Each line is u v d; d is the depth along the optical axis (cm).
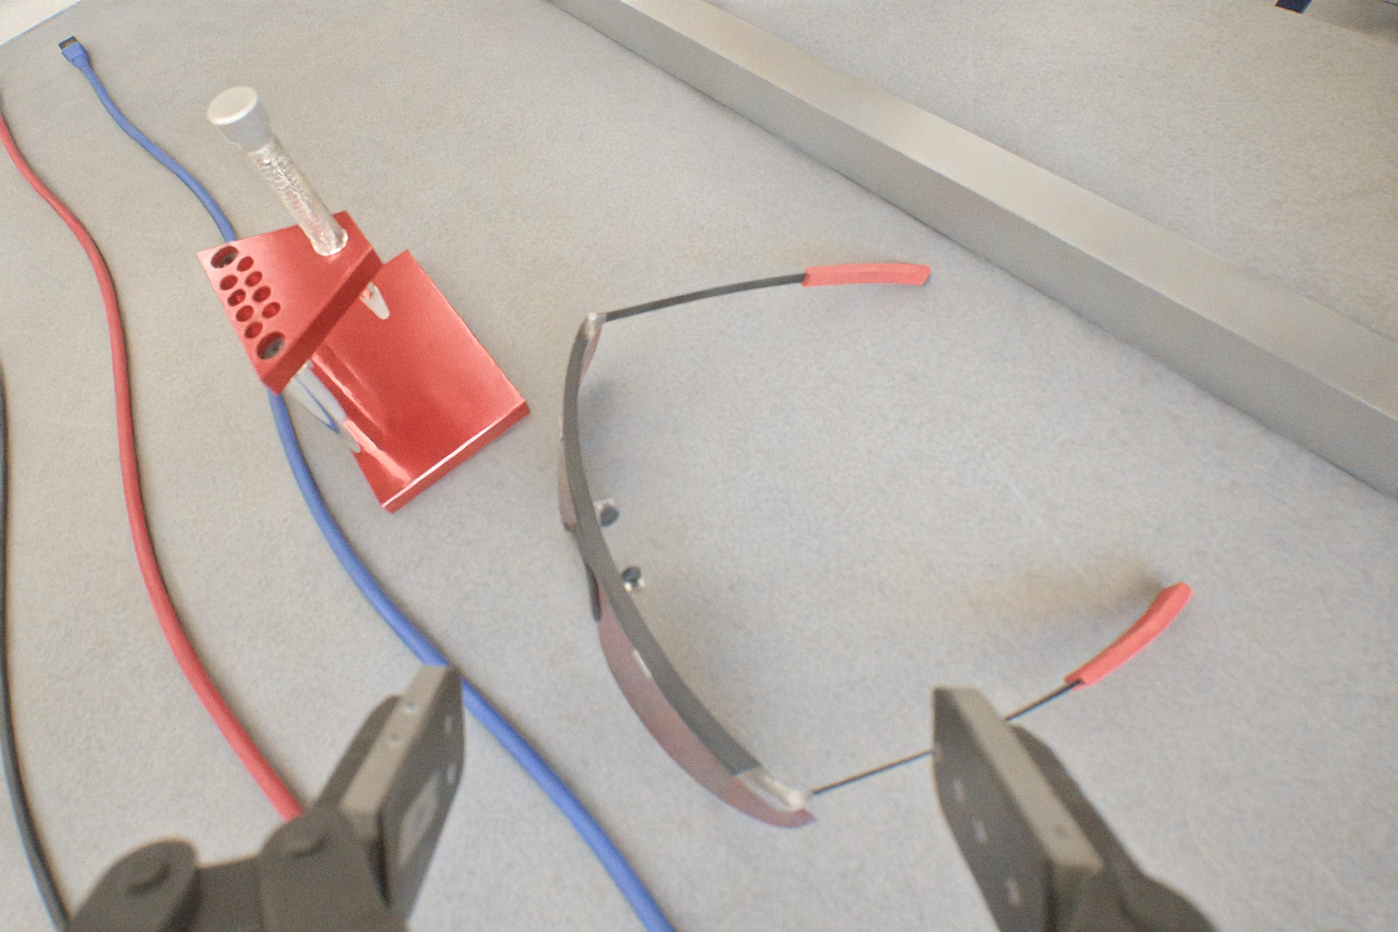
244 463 29.8
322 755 23.2
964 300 27.7
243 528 28.2
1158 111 30.8
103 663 26.3
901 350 27.1
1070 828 9.3
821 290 29.1
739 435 26.4
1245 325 22.2
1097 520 22.7
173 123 44.4
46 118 47.5
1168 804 18.7
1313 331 21.7
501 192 35.7
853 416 26.0
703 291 26.6
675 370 28.4
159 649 26.1
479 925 20.0
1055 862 8.9
